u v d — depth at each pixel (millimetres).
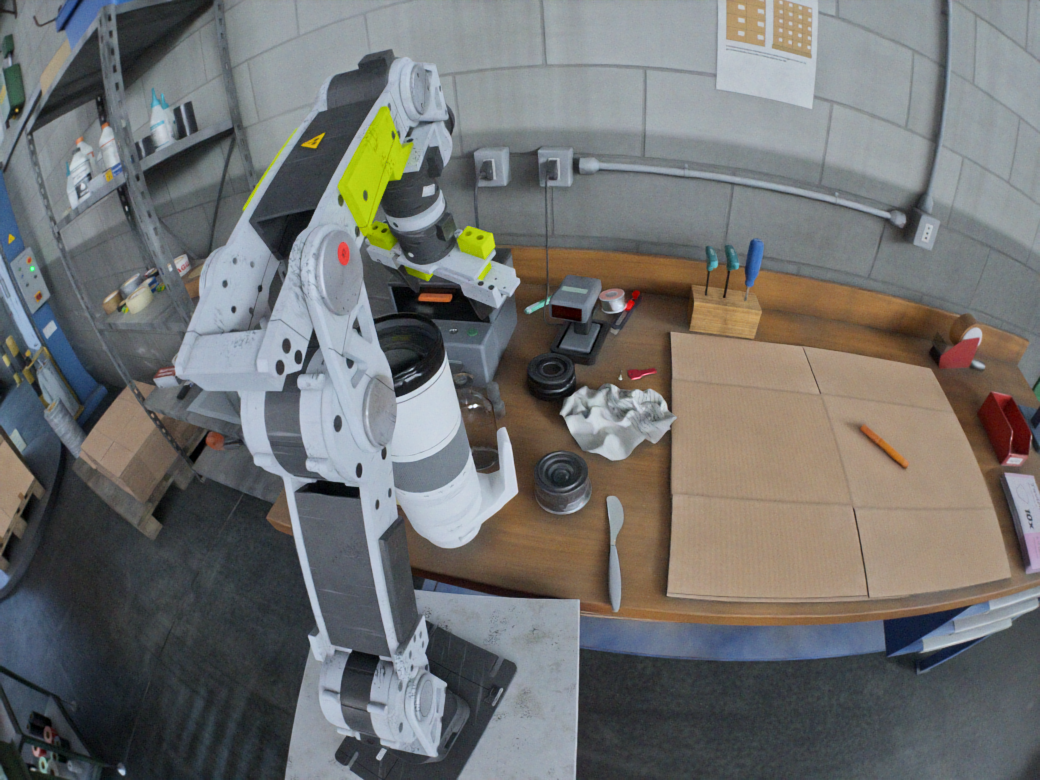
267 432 199
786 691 984
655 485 612
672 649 1012
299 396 197
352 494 274
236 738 869
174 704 891
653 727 980
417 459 393
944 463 549
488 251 413
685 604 476
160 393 1367
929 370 733
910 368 742
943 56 377
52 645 816
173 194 1048
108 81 374
